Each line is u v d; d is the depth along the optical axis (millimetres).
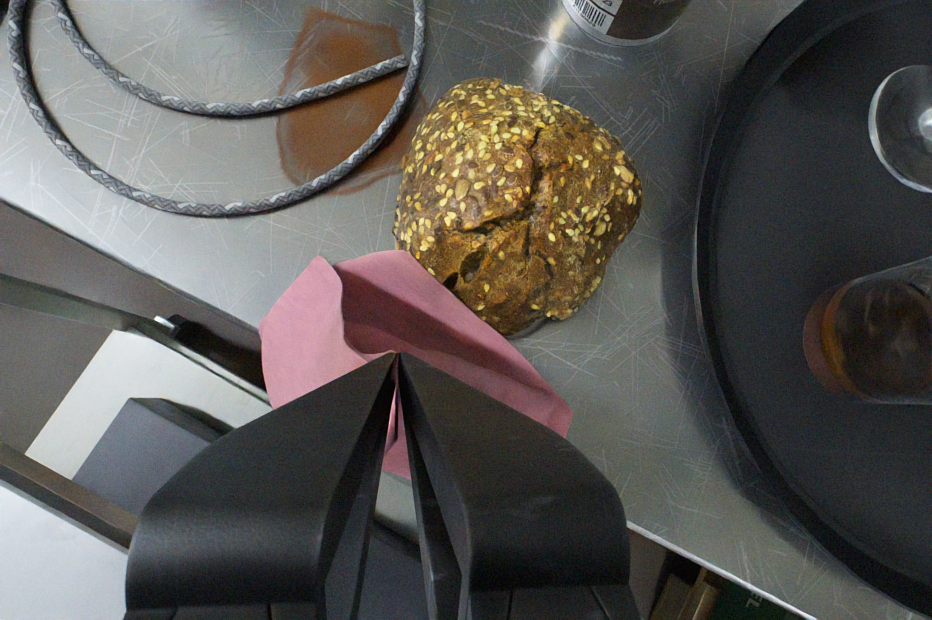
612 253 307
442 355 172
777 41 313
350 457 84
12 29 274
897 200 327
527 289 274
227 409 916
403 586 828
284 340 259
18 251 1103
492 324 281
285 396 242
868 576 289
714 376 285
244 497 70
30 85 274
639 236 310
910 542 308
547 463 83
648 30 294
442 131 270
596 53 317
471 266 268
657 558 1205
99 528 244
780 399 306
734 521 302
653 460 299
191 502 68
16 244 1104
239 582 66
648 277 308
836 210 321
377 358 134
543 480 78
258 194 286
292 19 297
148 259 277
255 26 294
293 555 67
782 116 322
